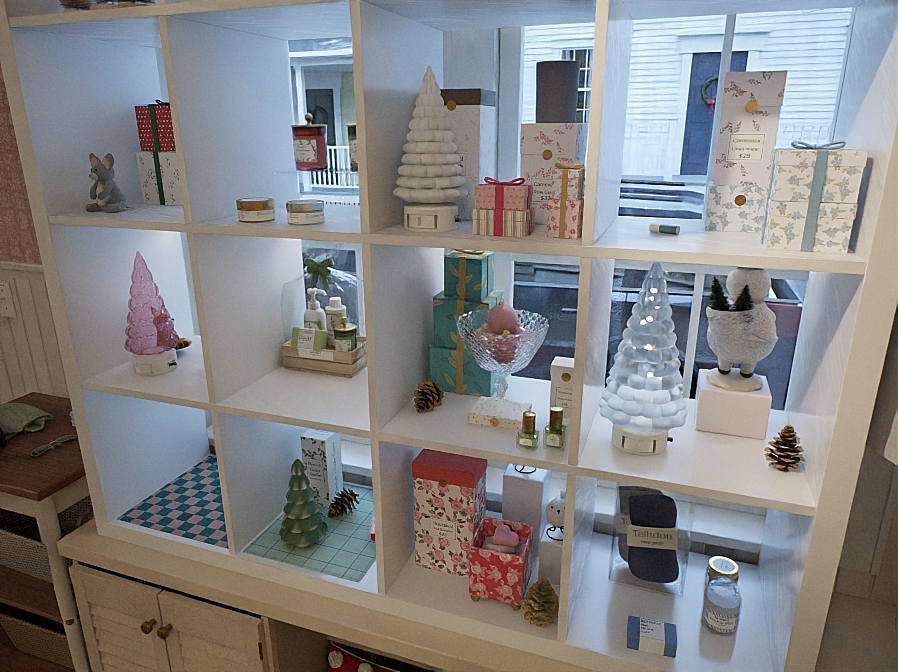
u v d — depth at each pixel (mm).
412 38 1142
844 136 1023
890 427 897
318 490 1587
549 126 1095
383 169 1088
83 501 2000
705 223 1085
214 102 1208
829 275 1020
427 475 1298
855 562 1314
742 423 1145
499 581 1235
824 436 941
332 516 1558
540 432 1176
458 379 1335
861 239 862
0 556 1826
